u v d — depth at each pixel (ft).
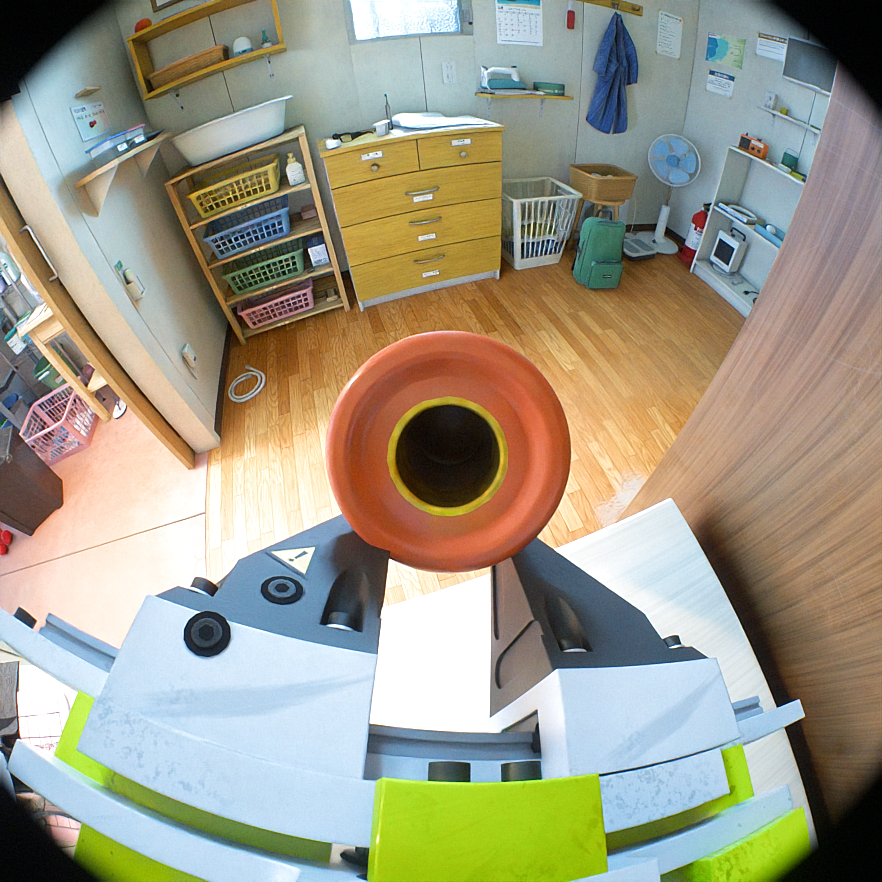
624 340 5.435
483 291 6.349
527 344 5.478
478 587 0.916
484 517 0.293
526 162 5.941
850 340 0.441
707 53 3.787
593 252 5.690
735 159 4.477
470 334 0.271
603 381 4.970
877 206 0.278
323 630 0.195
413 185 4.721
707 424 0.939
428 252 5.693
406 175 4.569
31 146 1.296
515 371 0.270
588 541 0.957
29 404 5.624
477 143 4.409
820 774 0.471
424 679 0.794
